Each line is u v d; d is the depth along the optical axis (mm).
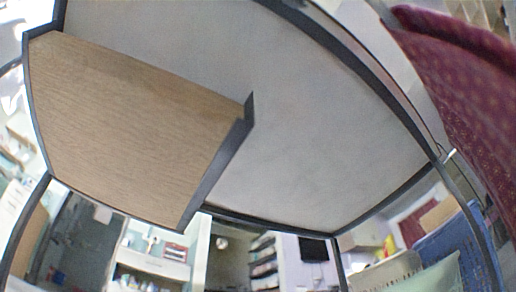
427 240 436
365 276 610
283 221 668
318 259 2639
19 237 178
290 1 182
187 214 404
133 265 1280
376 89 299
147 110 232
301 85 330
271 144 423
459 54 79
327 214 650
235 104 305
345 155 450
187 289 1397
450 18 82
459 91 109
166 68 302
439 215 663
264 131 399
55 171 324
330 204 603
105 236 3205
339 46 254
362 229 3405
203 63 301
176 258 1722
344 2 1774
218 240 4286
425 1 1275
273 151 436
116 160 294
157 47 274
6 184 904
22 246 670
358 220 675
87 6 196
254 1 216
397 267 506
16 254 555
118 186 347
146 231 1848
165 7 231
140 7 223
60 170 320
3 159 977
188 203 373
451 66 106
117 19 228
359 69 277
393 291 83
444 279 100
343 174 499
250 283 3804
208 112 249
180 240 2003
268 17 252
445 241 374
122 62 225
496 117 64
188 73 311
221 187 523
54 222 1223
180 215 415
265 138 411
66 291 1483
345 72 309
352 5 1785
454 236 348
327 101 351
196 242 1761
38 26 136
